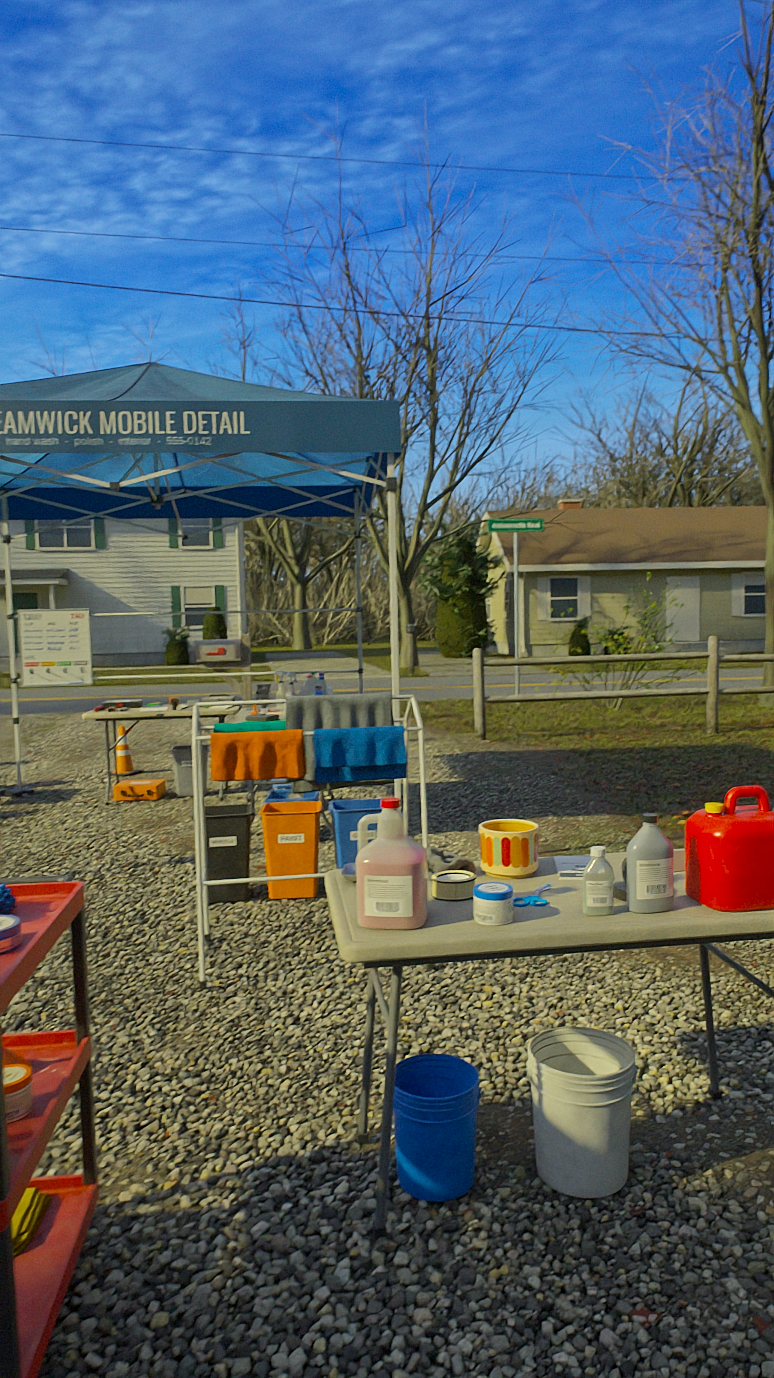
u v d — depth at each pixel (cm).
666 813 648.3
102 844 592.8
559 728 1125.2
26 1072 178.5
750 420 1297.3
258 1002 342.8
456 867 238.9
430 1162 220.5
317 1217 218.6
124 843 591.9
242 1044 309.6
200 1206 224.2
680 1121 255.0
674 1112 259.5
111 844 592.5
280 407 475.7
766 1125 252.1
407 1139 222.6
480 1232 211.7
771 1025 315.6
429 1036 312.6
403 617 2561.0
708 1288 192.0
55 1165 241.1
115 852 570.8
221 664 961.8
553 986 350.8
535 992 350.0
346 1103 268.3
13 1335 148.1
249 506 771.3
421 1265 201.6
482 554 2976.7
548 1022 320.2
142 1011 334.8
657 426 4420.2
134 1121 261.9
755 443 1301.3
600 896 208.3
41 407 463.5
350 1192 229.0
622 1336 180.4
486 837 240.9
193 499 771.2
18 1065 181.3
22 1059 195.0
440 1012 330.2
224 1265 202.5
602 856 208.0
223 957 386.7
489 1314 186.3
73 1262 184.9
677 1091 273.0
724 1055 293.0
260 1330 183.2
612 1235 210.0
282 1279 198.1
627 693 1061.3
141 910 453.7
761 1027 311.9
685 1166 235.3
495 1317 186.7
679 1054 296.1
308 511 781.2
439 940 196.4
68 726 1278.9
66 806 718.0
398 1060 293.5
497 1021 321.4
